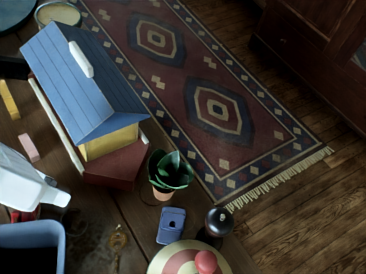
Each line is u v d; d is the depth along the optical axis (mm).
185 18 2450
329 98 1976
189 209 795
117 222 755
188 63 2190
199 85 2091
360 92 1809
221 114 1979
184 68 2159
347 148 1958
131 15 2388
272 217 1652
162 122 1889
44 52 789
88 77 724
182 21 2426
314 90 2032
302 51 2010
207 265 486
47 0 1158
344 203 1751
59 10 1004
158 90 2023
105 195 788
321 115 2081
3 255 632
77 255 707
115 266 702
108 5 2414
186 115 1941
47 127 874
